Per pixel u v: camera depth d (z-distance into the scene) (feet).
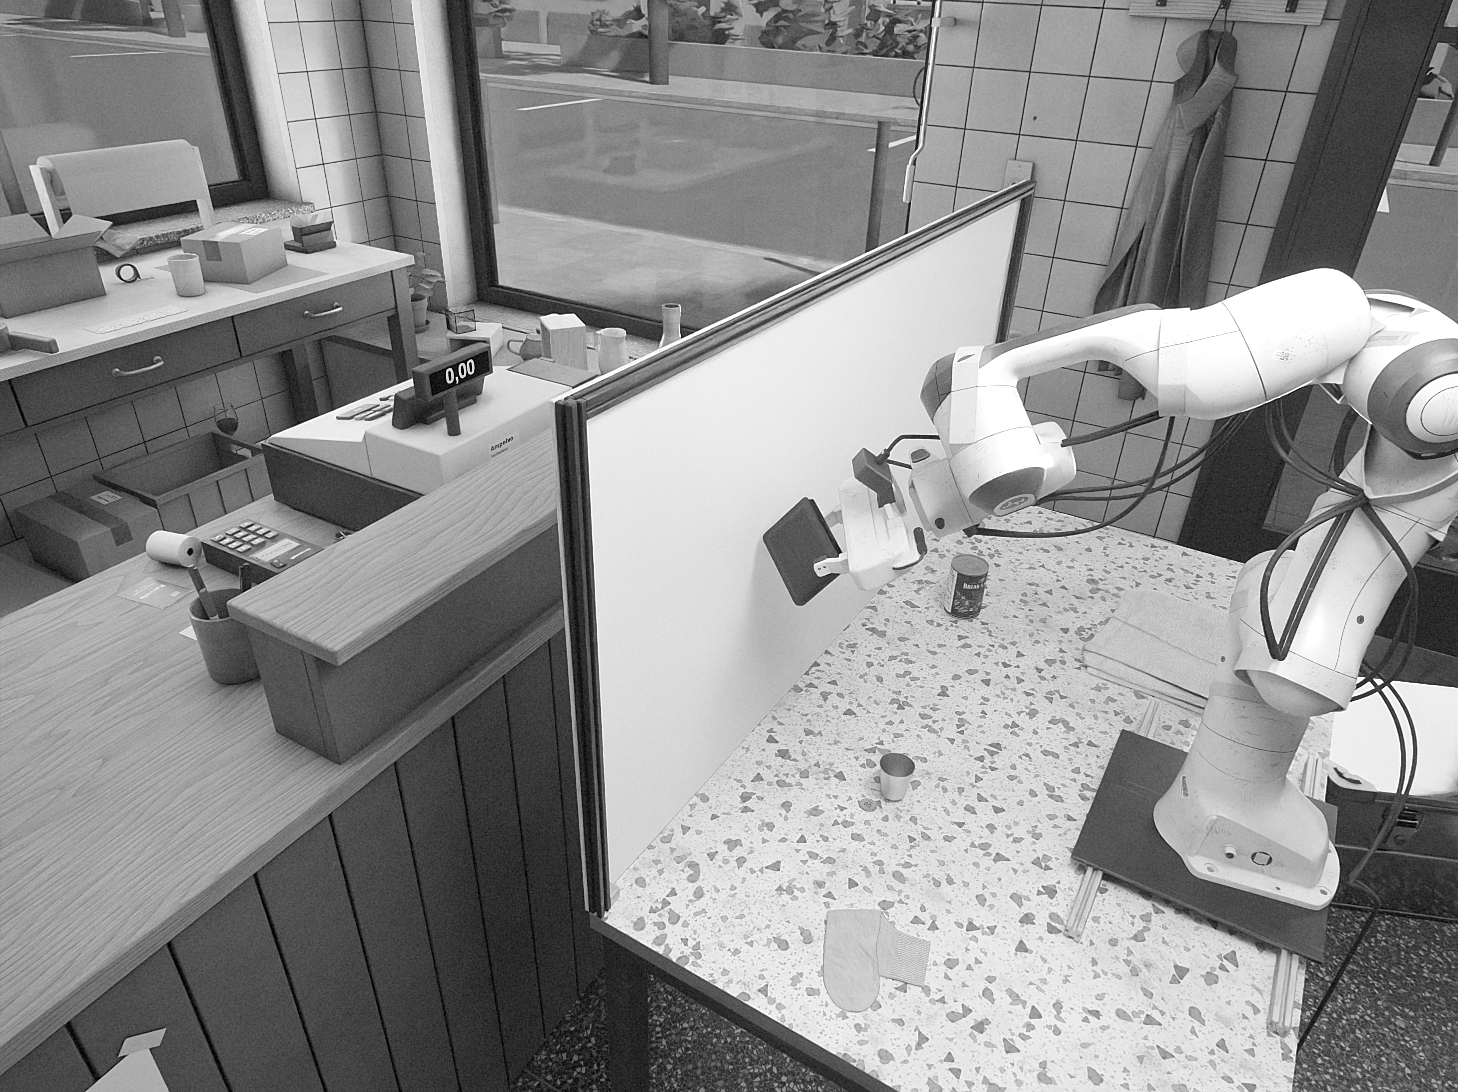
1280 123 7.587
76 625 4.326
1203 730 3.986
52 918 3.022
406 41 11.310
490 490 4.236
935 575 6.167
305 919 3.686
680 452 3.442
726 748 4.622
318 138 11.413
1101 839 4.195
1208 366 3.047
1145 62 7.847
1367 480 3.263
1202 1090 3.343
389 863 4.039
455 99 11.999
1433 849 6.614
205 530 5.071
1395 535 3.242
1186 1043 3.490
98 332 7.883
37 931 2.980
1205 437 8.891
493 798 4.591
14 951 2.918
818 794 4.486
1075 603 5.944
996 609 5.857
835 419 4.578
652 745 3.937
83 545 8.452
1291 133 7.581
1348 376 3.083
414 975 4.424
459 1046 4.952
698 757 4.369
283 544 4.722
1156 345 3.141
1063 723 4.976
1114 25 7.839
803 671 5.235
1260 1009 3.616
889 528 3.740
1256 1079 3.383
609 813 3.790
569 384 5.318
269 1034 3.688
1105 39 7.911
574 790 5.269
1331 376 3.101
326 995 3.919
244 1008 3.533
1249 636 3.578
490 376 5.380
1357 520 3.296
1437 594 8.438
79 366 7.700
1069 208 8.603
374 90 11.862
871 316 4.584
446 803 4.273
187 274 8.674
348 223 12.100
